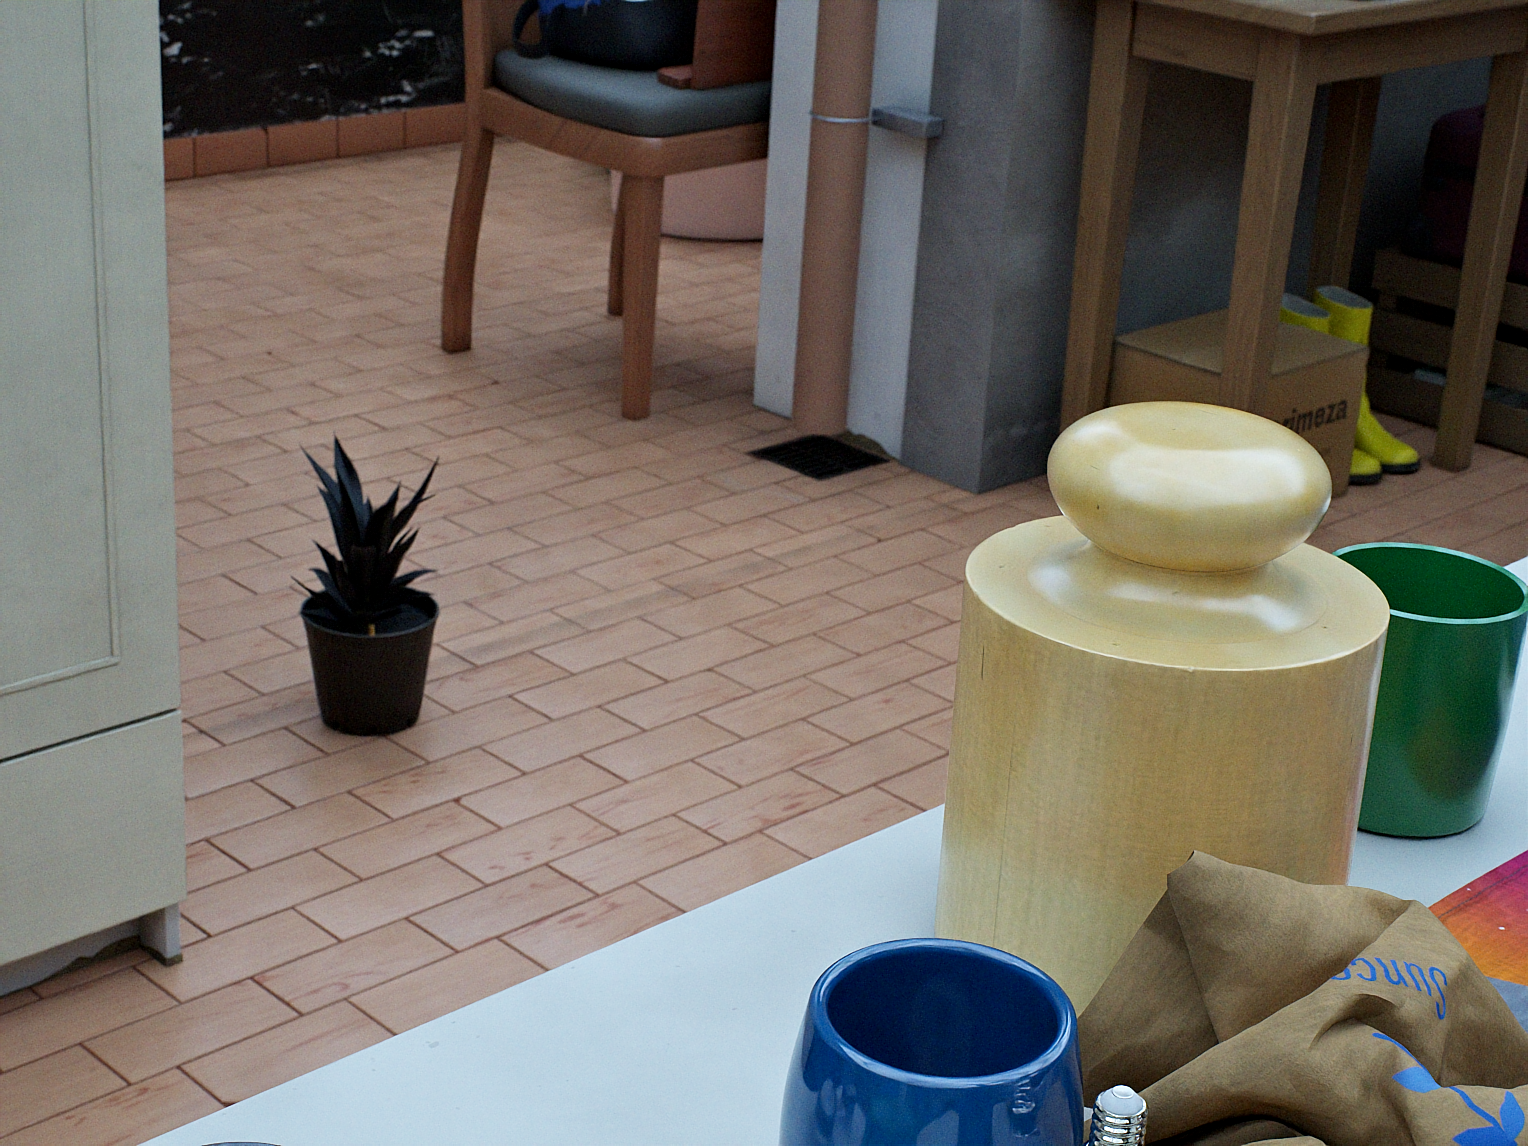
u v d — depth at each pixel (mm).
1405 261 3919
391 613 2691
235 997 2226
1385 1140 685
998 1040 705
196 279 4328
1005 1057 705
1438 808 973
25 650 2037
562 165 5285
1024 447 3601
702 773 2690
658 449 3651
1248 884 736
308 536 3254
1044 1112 647
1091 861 802
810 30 3597
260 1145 702
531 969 2299
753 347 4153
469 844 2512
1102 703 783
